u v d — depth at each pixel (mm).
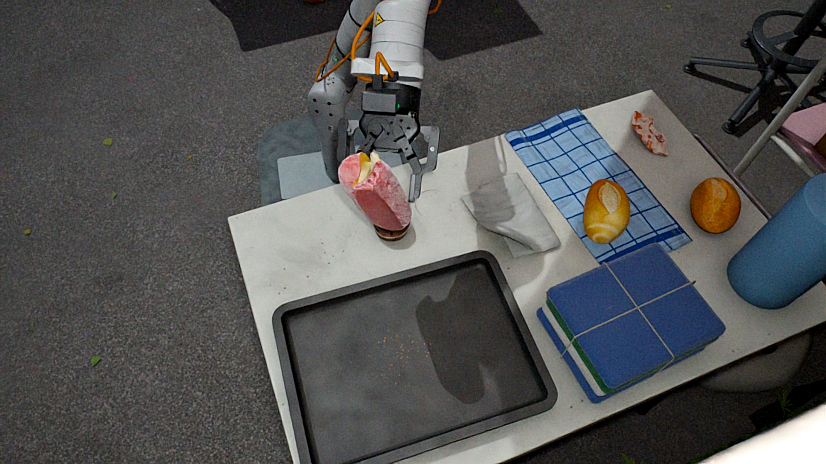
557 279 963
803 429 53
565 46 2378
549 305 868
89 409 1543
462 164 1097
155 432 1512
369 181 671
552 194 1058
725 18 2491
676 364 884
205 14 2466
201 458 1478
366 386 855
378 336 899
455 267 959
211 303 1719
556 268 974
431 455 807
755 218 1036
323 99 1326
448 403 843
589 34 2422
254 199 1931
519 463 1480
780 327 919
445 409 838
